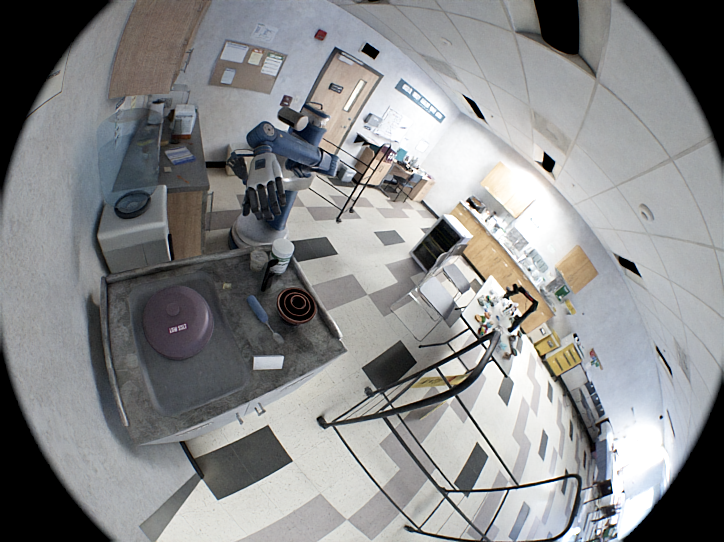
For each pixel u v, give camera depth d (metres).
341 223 3.098
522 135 2.549
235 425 1.023
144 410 0.300
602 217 1.998
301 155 0.761
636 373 2.161
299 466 1.035
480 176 4.546
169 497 0.234
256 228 1.830
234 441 0.948
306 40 1.667
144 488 0.160
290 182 1.506
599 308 3.073
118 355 0.327
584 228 3.147
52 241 0.135
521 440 2.009
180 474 0.436
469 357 2.624
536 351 3.969
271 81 1.945
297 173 1.327
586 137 1.035
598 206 1.894
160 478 0.275
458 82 2.403
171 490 0.279
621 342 2.615
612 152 0.818
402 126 3.934
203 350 0.511
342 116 3.046
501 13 0.498
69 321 0.187
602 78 0.365
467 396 2.150
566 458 2.073
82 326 0.251
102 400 0.225
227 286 0.668
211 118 1.874
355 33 1.832
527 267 4.216
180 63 0.591
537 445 2.053
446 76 2.467
